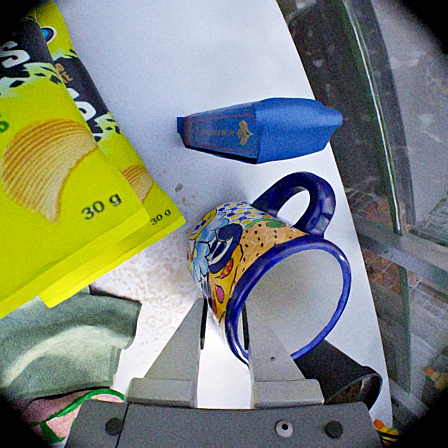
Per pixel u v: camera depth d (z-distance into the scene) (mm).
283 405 94
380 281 1119
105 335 178
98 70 149
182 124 174
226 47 175
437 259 237
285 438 74
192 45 166
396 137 420
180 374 109
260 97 197
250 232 153
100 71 150
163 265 208
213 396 285
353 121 493
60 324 167
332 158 244
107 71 152
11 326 161
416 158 433
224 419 81
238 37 176
